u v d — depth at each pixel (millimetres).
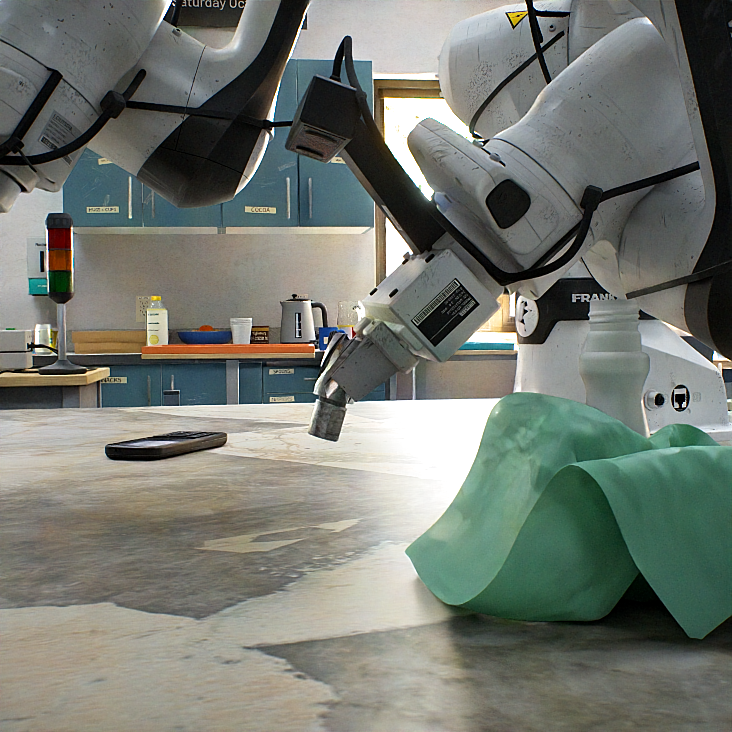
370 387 627
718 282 586
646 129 615
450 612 387
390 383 4674
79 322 4855
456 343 597
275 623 375
